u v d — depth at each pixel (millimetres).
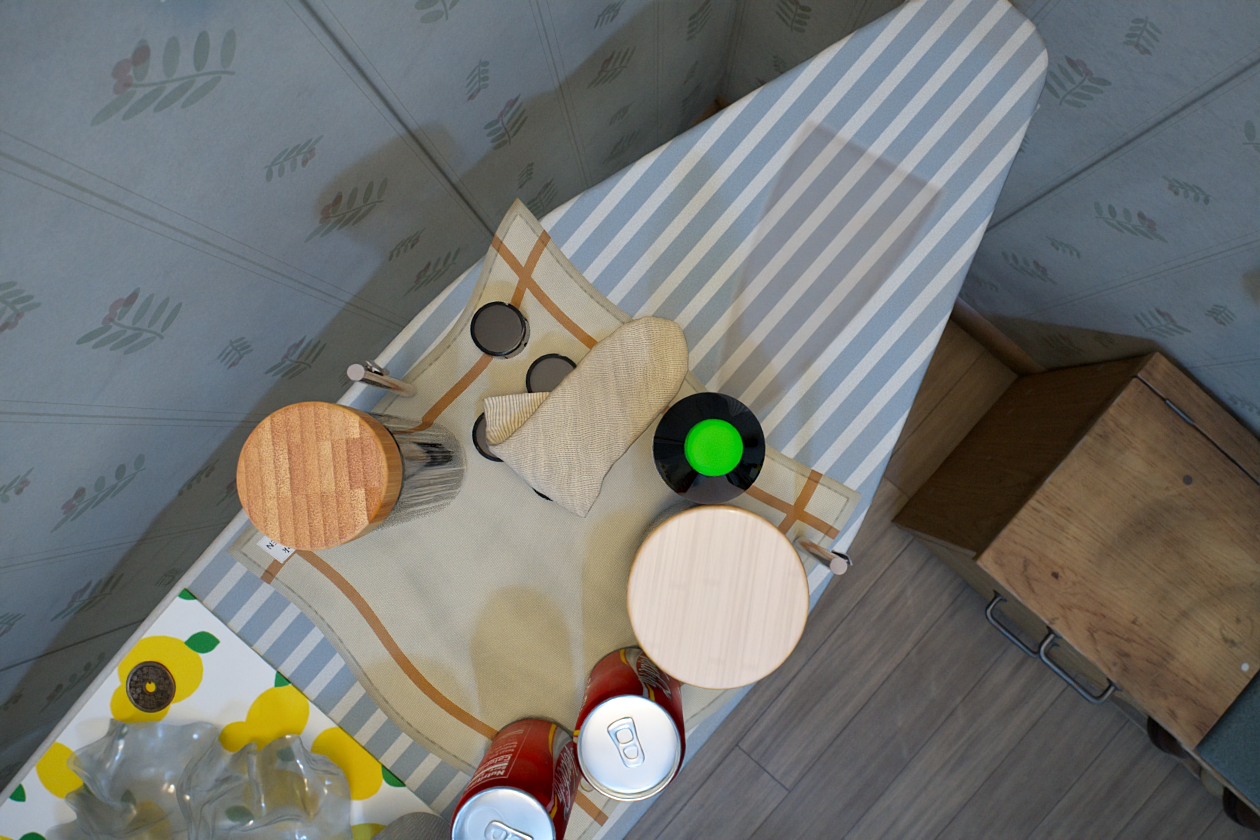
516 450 669
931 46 722
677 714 599
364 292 859
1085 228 1046
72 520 701
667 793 1555
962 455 1501
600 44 902
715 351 716
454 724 709
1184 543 1119
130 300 557
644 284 719
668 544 577
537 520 713
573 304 718
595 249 720
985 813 1550
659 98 1229
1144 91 784
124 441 681
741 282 718
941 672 1557
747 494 712
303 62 529
